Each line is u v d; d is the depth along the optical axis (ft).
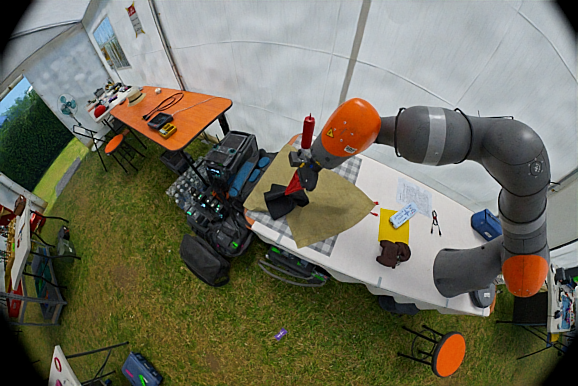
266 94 3.111
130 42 2.869
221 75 3.101
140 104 3.708
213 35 2.271
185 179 4.962
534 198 0.373
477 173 1.989
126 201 4.438
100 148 5.941
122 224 3.937
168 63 3.289
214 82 3.359
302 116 3.202
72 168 5.089
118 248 3.524
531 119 0.799
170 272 3.469
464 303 1.336
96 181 4.727
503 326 1.983
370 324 3.050
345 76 2.135
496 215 2.202
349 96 2.386
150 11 1.870
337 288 3.558
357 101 1.011
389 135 1.187
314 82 2.463
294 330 2.990
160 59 3.235
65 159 5.503
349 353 2.666
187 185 4.221
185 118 3.139
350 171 2.487
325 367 2.486
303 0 1.406
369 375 2.267
